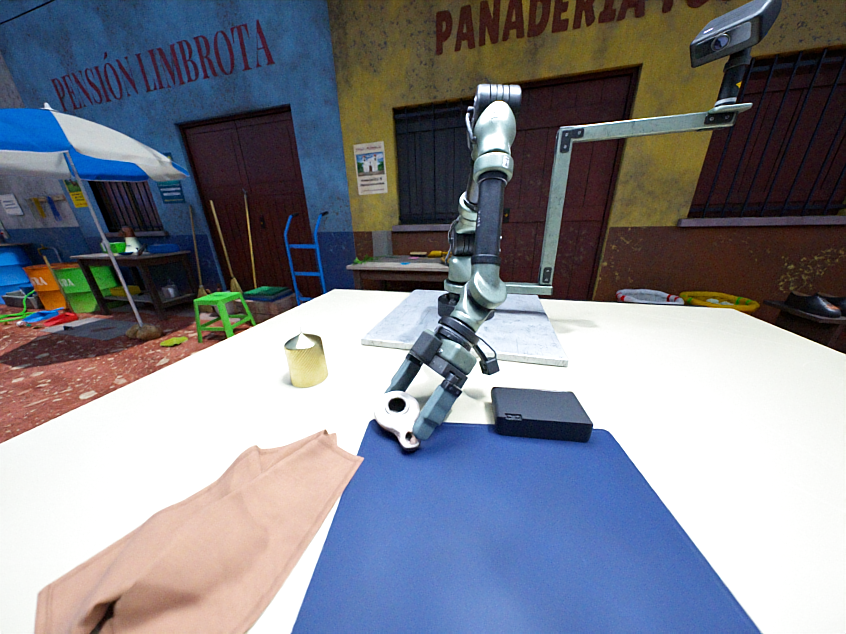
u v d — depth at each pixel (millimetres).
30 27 2826
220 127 2723
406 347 619
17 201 3895
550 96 1961
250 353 629
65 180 3479
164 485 316
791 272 1893
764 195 1832
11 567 242
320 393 476
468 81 2001
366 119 2278
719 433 364
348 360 584
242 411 437
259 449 349
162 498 301
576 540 250
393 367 551
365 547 250
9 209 3999
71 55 2811
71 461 352
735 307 1713
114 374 1996
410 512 278
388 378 514
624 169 1939
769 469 311
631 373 505
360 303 974
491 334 645
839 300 1529
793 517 262
